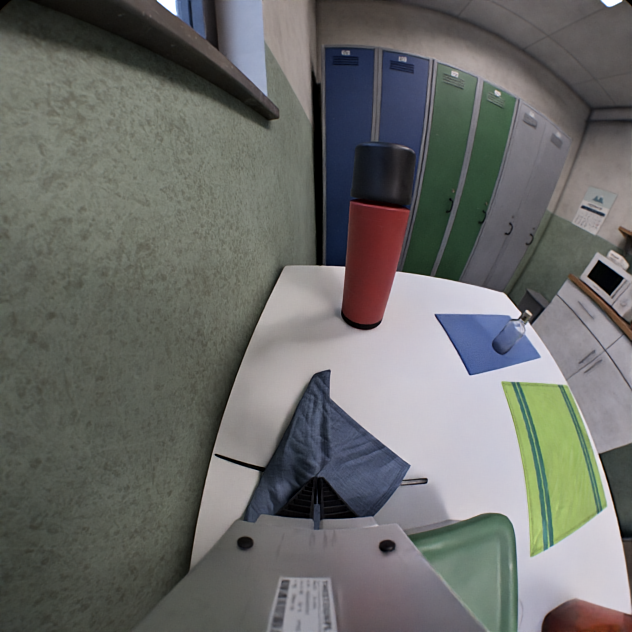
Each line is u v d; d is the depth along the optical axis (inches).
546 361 8.96
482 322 12.15
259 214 11.12
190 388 6.26
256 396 8.81
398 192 5.45
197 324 6.69
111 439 2.50
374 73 11.64
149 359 4.24
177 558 2.83
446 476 5.65
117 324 3.04
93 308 2.28
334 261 49.98
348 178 31.92
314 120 24.88
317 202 45.63
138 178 2.41
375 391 8.90
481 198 27.26
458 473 5.61
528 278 48.40
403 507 5.09
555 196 21.65
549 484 3.36
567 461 3.57
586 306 17.10
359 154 4.94
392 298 14.15
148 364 4.19
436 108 14.69
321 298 14.12
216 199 6.24
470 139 17.41
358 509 5.16
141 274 3.63
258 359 10.36
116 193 2.01
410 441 7.04
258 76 4.73
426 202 32.84
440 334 11.43
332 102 18.09
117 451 2.58
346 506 3.30
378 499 5.27
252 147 7.51
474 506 4.34
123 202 2.32
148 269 3.86
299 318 12.62
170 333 5.17
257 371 9.81
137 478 2.93
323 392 7.78
